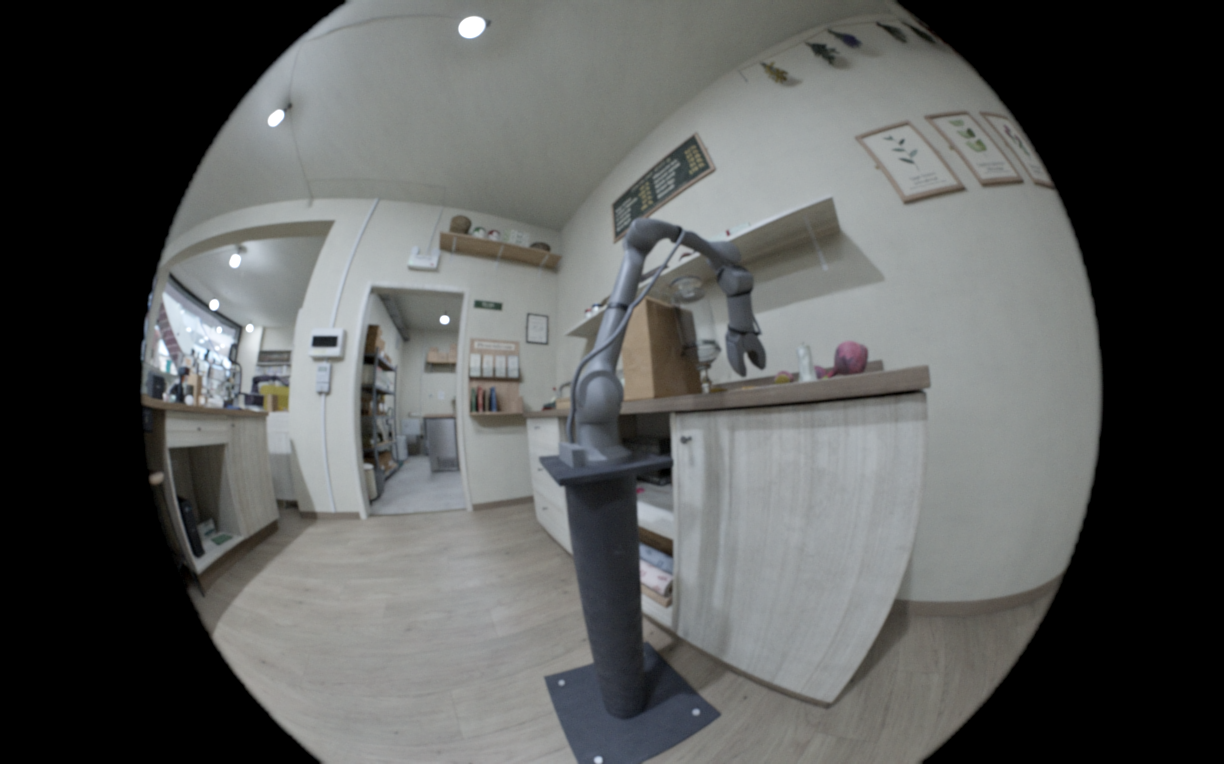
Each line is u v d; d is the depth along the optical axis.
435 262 1.687
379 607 0.458
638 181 1.445
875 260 0.476
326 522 0.862
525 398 2.272
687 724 0.223
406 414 4.455
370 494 1.507
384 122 0.550
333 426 1.102
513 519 1.719
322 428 1.018
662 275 1.031
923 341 0.382
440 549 1.085
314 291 0.953
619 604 0.306
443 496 2.056
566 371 2.284
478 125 0.984
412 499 1.811
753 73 0.533
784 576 0.332
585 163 1.634
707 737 0.173
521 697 0.306
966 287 0.218
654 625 0.660
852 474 0.271
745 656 0.338
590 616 0.312
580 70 0.707
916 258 0.350
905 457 0.202
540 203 2.092
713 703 0.280
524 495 2.135
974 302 0.203
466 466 1.839
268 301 1.290
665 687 0.363
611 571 0.310
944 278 0.281
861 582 0.210
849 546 0.249
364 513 1.161
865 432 0.261
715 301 1.051
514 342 2.236
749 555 0.403
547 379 2.436
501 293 2.182
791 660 0.249
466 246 1.848
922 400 0.185
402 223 1.472
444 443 3.216
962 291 0.234
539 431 1.376
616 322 0.390
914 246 0.343
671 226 0.449
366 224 1.209
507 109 0.922
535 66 0.615
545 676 0.399
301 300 1.892
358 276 1.247
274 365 2.014
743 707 0.240
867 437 0.258
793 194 0.664
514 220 2.278
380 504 1.502
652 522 0.720
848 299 0.585
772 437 0.398
